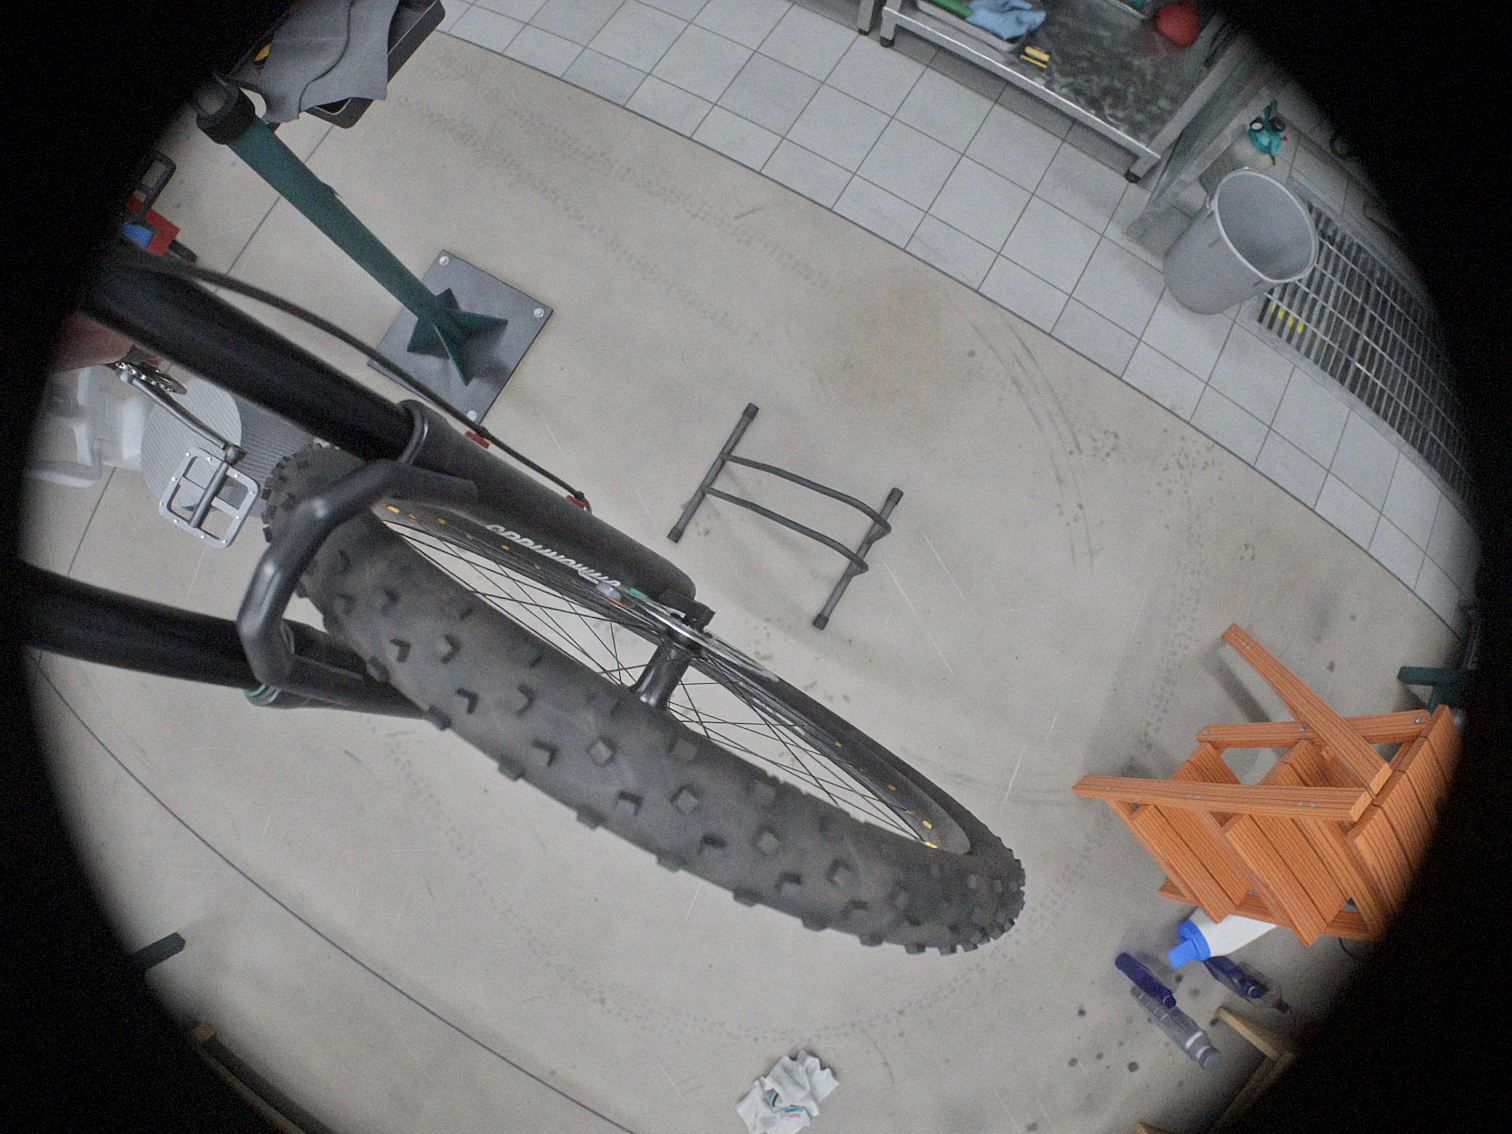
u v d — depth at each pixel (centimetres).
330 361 146.8
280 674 28.3
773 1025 135.2
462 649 27.1
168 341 21.6
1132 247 147.5
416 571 29.4
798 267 147.4
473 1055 134.9
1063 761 138.9
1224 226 139.9
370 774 139.7
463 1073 134.5
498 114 151.2
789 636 141.3
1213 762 117.7
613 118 150.7
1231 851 105.0
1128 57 138.9
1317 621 140.6
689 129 150.3
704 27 152.6
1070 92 138.0
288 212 149.9
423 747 140.1
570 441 144.8
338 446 30.0
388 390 146.1
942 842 51.4
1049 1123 132.6
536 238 148.5
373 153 150.8
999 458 143.8
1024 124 150.0
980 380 145.2
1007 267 147.2
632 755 26.6
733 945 136.6
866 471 143.8
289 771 139.8
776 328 146.4
